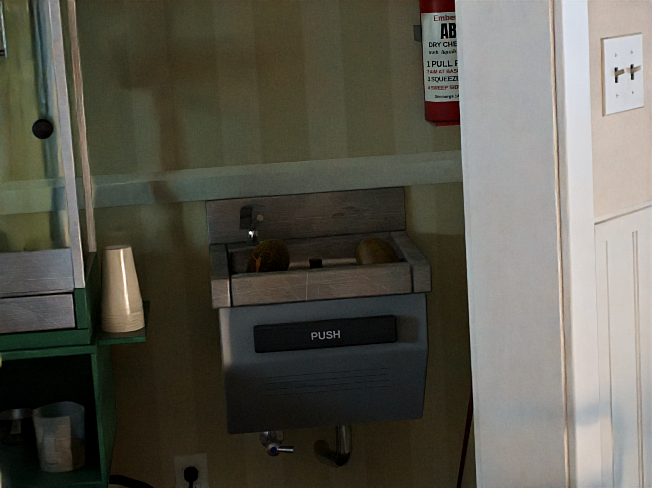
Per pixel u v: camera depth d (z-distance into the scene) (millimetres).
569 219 2287
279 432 3305
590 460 2379
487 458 2449
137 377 3265
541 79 2266
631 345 2469
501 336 2391
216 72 3169
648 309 2502
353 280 2898
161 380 3270
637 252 2464
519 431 2401
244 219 3159
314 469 3330
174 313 3248
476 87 2340
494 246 2370
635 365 2483
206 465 3306
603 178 2380
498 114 2324
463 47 2343
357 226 3236
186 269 3234
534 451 2389
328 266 3163
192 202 3211
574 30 2259
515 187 2327
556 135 2273
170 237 3220
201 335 3260
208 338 3263
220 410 3291
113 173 3188
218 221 3211
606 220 2377
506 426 2415
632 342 2471
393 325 2907
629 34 2402
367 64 3191
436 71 3096
